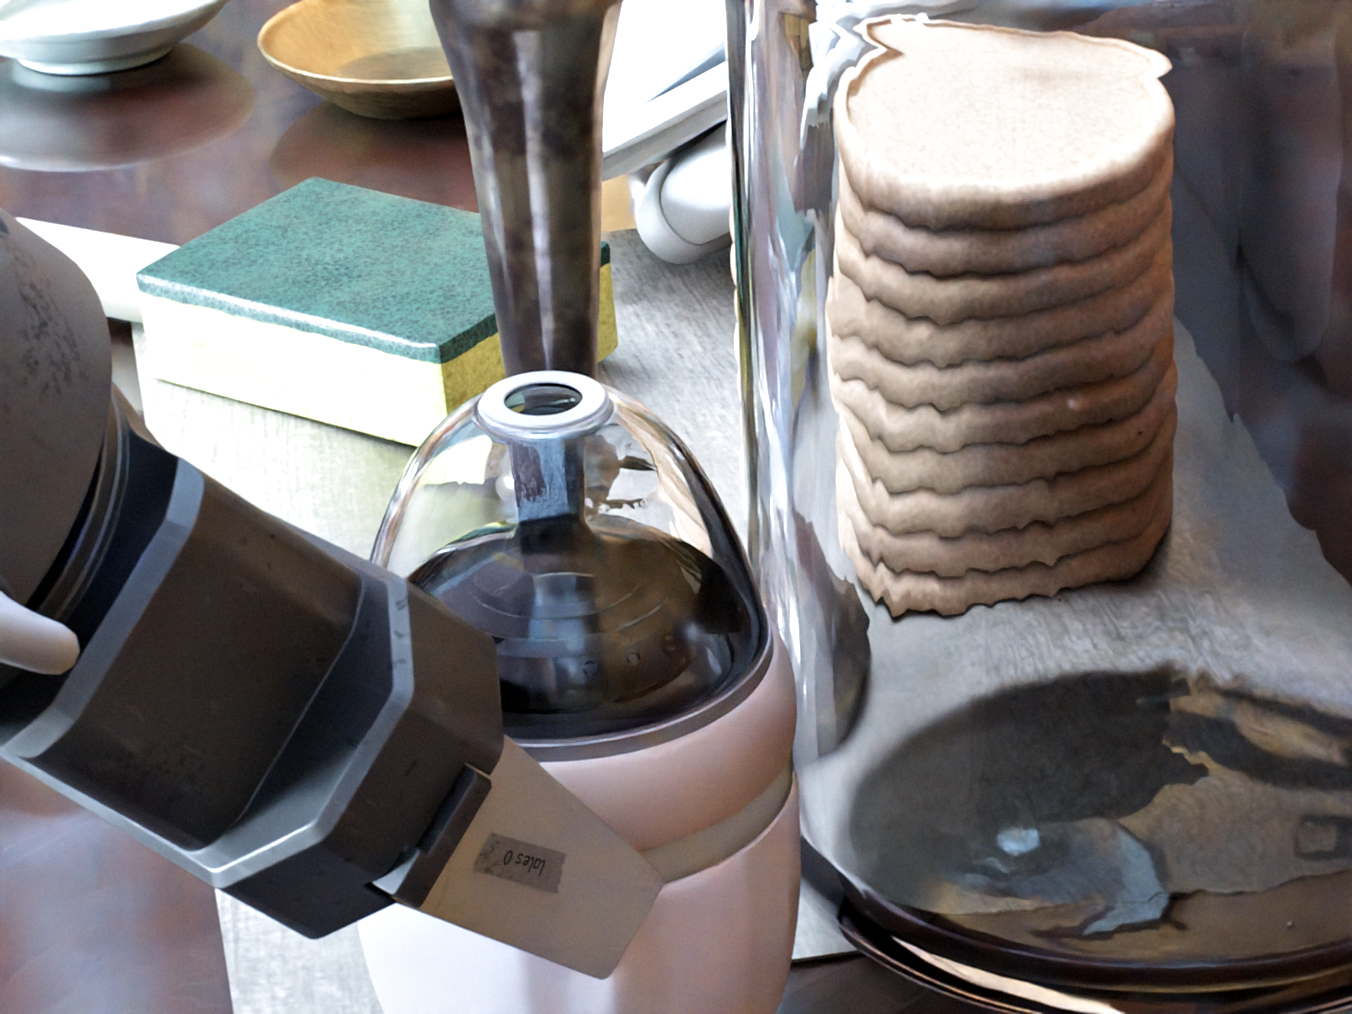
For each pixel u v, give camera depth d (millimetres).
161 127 1186
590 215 800
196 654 584
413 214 1020
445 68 1210
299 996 751
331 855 591
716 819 669
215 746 591
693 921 675
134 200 1133
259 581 587
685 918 673
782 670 684
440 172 1142
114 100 1210
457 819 599
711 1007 686
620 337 1025
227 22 1271
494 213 798
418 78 1203
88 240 1045
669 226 1050
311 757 594
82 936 776
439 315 962
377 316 964
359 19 1230
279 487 953
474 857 630
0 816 820
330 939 769
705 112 1015
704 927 676
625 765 657
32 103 1211
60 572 578
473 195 1124
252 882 595
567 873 644
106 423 569
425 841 599
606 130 1014
